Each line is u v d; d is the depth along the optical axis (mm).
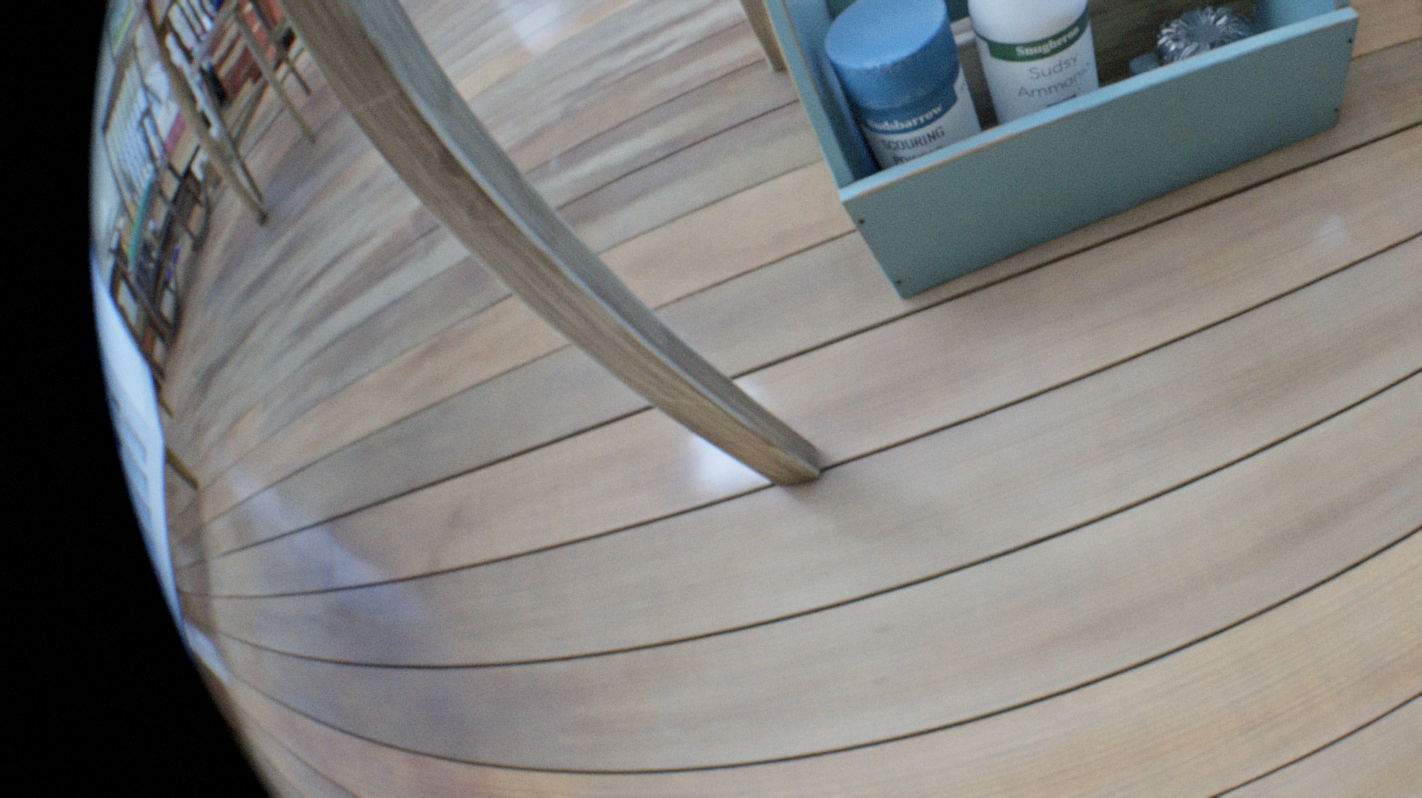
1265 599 324
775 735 264
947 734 277
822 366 407
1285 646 308
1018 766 269
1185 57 459
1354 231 461
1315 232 461
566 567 304
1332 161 497
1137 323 425
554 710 237
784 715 273
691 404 263
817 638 304
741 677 283
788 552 333
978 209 408
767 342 416
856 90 346
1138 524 351
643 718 253
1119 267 449
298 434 292
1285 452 373
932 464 371
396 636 217
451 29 750
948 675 298
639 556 319
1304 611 319
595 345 211
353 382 356
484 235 153
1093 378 403
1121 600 326
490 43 691
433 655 224
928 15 354
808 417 386
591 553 314
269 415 285
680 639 291
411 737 161
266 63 449
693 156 521
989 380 403
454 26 754
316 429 306
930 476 366
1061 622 318
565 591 293
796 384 399
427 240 471
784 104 553
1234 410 390
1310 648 306
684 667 280
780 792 243
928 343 418
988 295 438
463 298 429
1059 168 414
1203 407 391
